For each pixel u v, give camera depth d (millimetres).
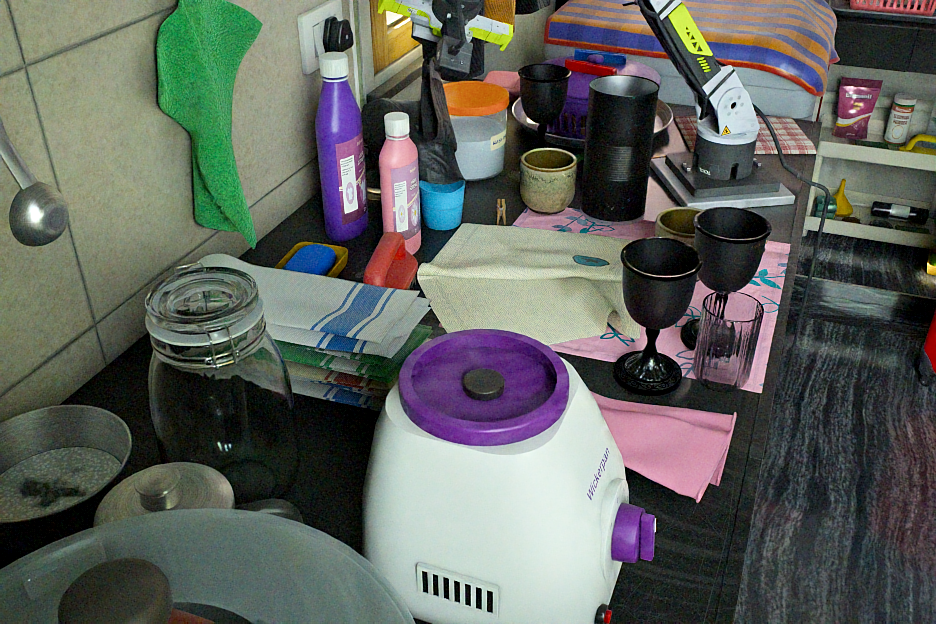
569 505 694
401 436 697
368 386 1008
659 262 1025
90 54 964
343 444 968
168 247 1149
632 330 1142
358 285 1087
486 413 709
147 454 955
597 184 1359
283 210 1391
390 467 709
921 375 2438
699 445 942
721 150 1429
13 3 861
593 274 1229
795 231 1370
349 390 1017
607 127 1309
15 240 918
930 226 2981
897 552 1920
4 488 875
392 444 704
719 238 1012
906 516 2007
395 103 1426
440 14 1224
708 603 794
